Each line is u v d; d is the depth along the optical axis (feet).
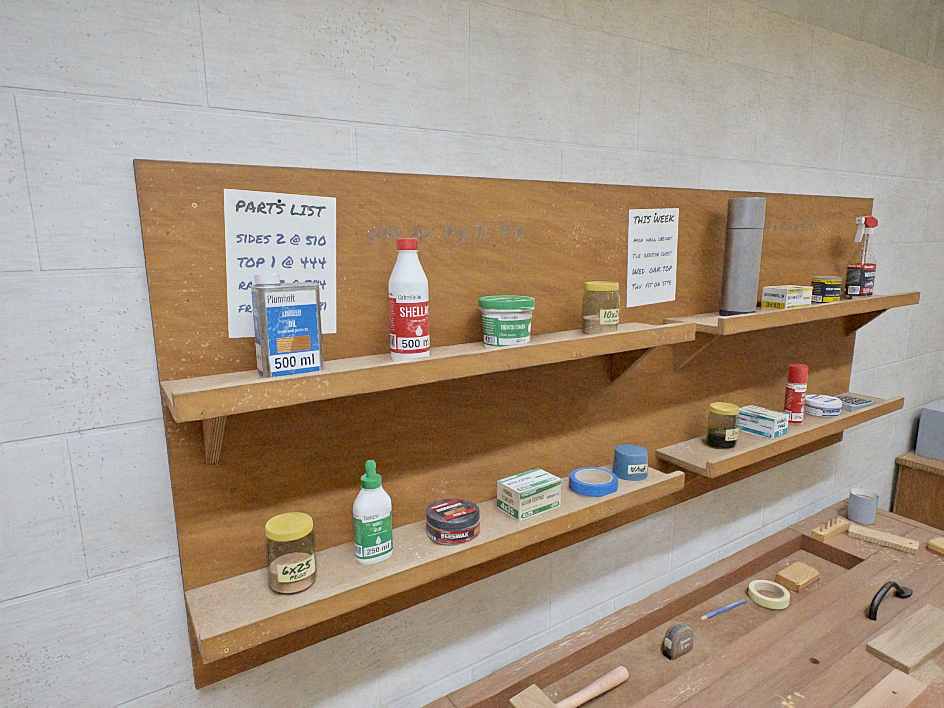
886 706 3.836
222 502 3.055
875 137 6.190
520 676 4.292
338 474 3.388
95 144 2.566
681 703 4.037
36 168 2.471
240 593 3.007
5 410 2.552
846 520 6.564
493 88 3.597
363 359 3.261
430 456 3.714
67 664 2.852
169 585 3.050
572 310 4.163
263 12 2.838
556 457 4.323
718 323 4.299
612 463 4.659
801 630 4.766
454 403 3.746
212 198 2.788
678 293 4.763
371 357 3.312
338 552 3.387
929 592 5.254
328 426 3.304
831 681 4.226
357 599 2.963
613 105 4.144
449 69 3.417
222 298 2.887
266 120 2.927
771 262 5.407
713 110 4.728
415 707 4.087
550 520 3.622
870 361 7.009
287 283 2.884
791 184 5.497
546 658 4.471
